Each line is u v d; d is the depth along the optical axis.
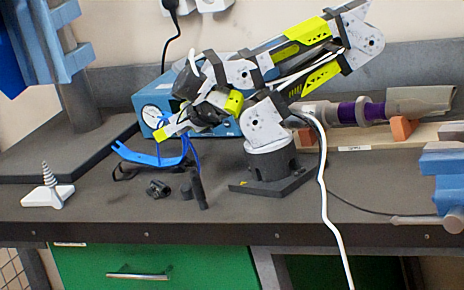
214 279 2.345
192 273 2.366
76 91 2.797
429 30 2.550
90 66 3.056
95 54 3.030
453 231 1.837
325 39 2.243
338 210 2.141
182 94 2.225
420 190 2.126
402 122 2.306
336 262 2.548
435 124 2.352
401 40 2.594
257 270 2.277
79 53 2.767
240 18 2.771
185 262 2.362
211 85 2.220
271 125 2.270
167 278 2.343
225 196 2.333
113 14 2.945
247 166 2.444
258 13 2.741
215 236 2.249
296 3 2.680
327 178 2.283
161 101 2.664
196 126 2.325
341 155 2.367
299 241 2.157
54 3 2.727
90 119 2.826
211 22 2.815
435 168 1.873
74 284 2.550
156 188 2.412
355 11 2.244
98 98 3.058
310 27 2.246
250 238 2.210
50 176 2.469
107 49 3.004
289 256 2.387
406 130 2.321
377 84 2.643
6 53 2.735
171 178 2.493
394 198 2.125
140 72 2.953
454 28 2.519
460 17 2.501
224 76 2.218
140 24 2.919
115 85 3.011
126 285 2.473
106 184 2.560
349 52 2.266
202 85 2.219
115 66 3.004
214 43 2.837
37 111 3.217
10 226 2.518
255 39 2.776
